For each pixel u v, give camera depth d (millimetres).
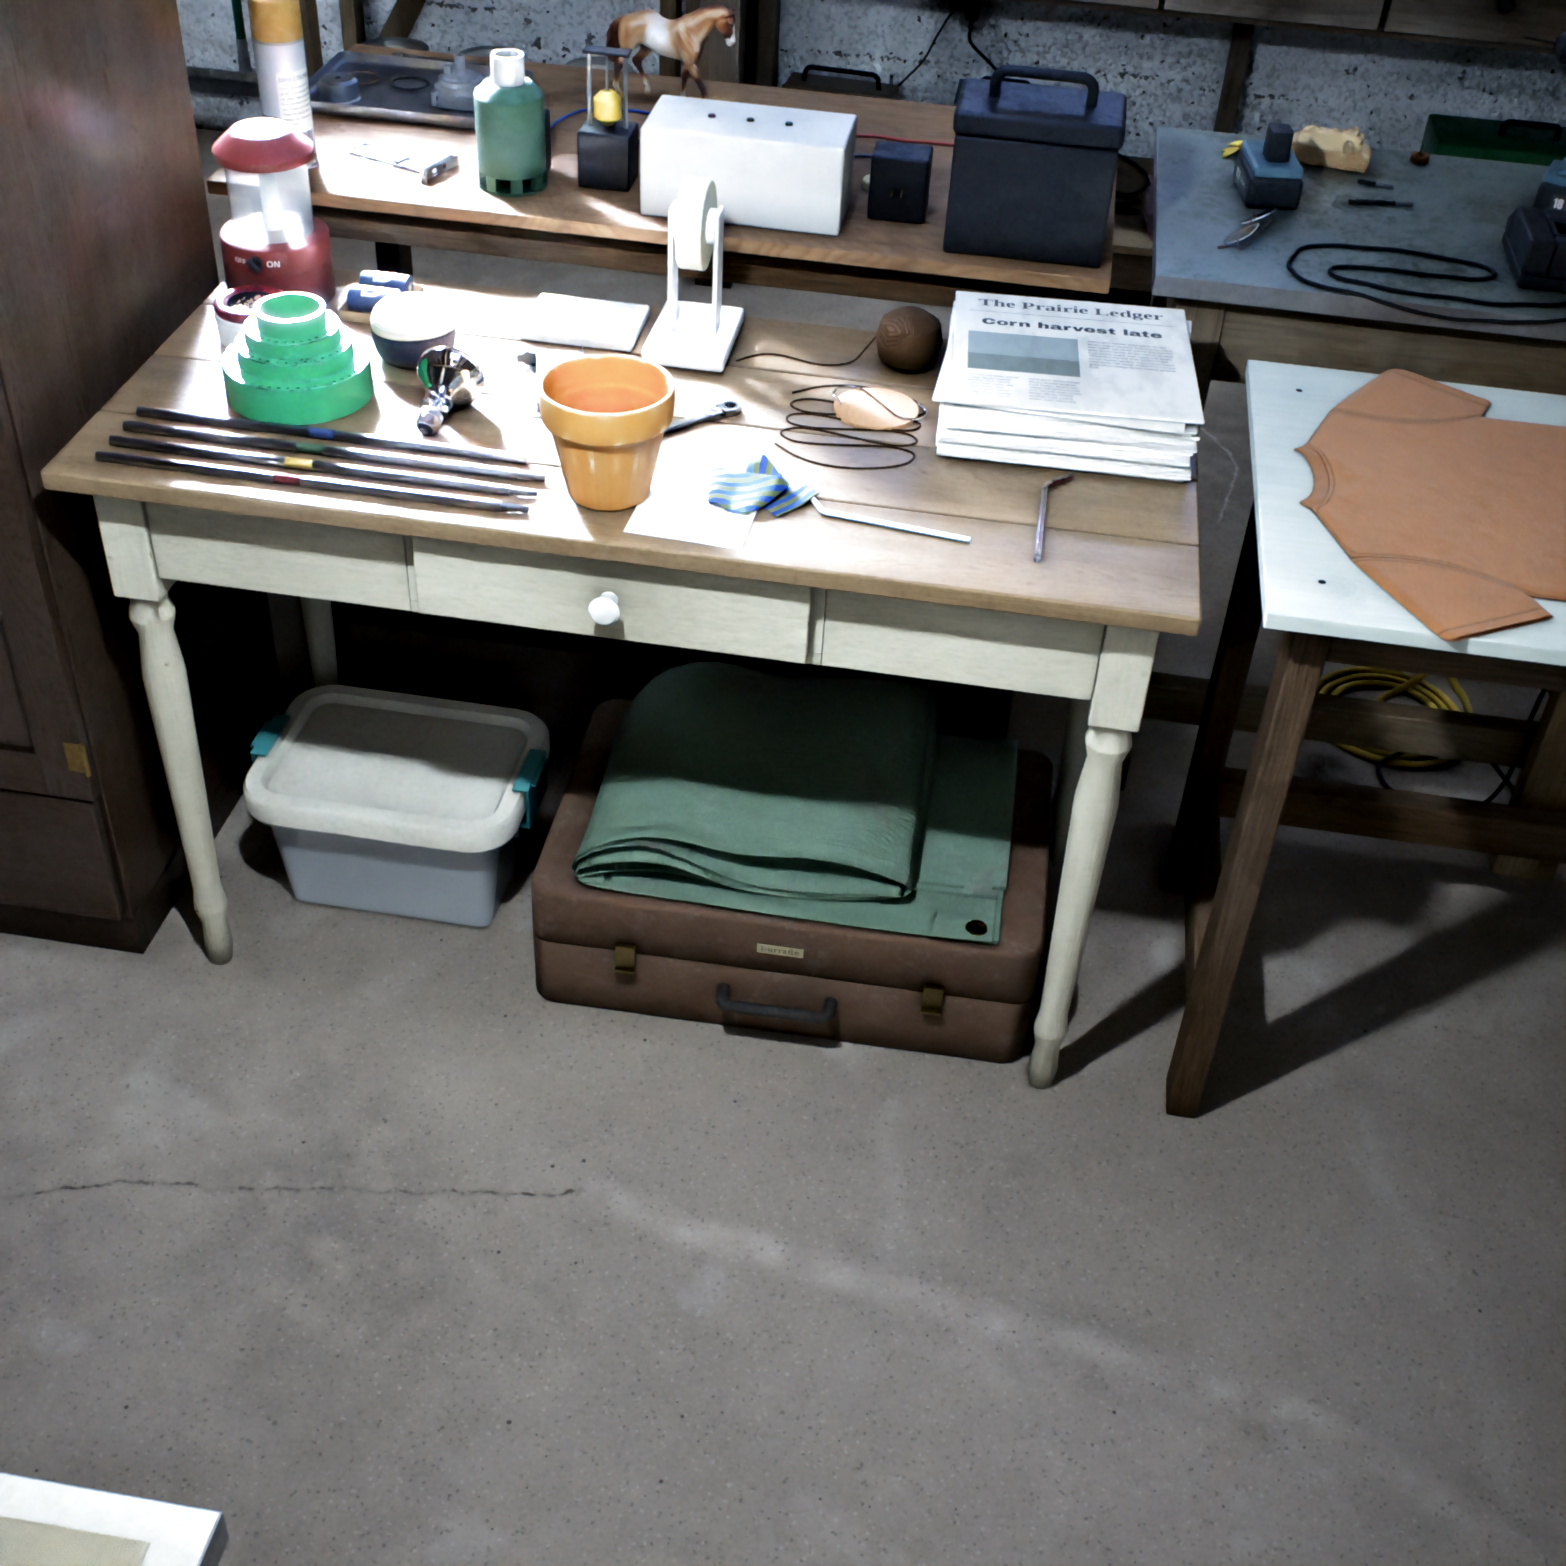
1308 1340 2142
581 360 1988
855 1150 2326
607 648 2871
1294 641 1927
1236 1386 2090
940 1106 2389
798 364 2283
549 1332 2100
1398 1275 2219
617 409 2019
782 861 2404
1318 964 2629
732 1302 2143
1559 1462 2036
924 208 2424
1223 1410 2065
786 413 2183
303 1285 2132
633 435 1910
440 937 2584
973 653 2005
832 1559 1908
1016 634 1981
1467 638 1844
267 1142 2290
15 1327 2071
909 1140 2343
